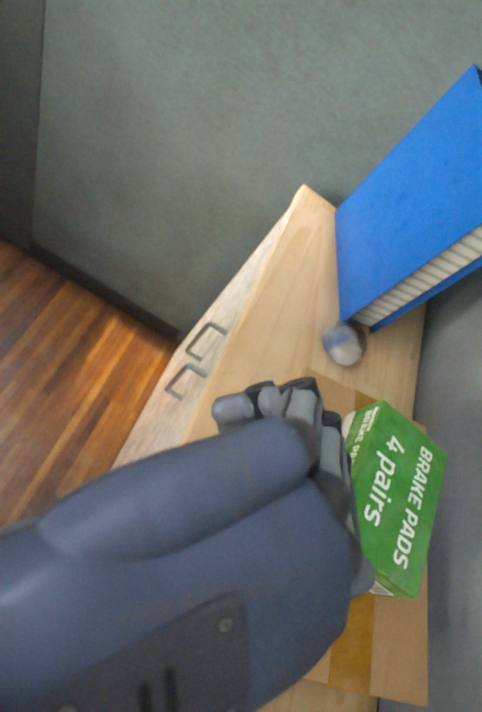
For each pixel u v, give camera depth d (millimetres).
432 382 727
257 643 91
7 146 1107
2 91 980
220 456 94
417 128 665
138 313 1514
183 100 857
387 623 408
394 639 405
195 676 82
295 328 668
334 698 474
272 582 92
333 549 104
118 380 1433
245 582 88
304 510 102
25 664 67
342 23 674
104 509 82
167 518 84
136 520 82
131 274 1362
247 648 88
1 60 919
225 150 913
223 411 159
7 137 1083
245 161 918
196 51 777
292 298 691
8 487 1165
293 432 103
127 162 1022
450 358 720
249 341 614
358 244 732
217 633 83
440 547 539
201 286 1295
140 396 1448
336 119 790
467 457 578
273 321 651
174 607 80
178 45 779
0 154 1137
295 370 634
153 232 1180
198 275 1260
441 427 651
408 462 420
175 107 874
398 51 679
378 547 363
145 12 754
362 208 751
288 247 735
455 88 608
